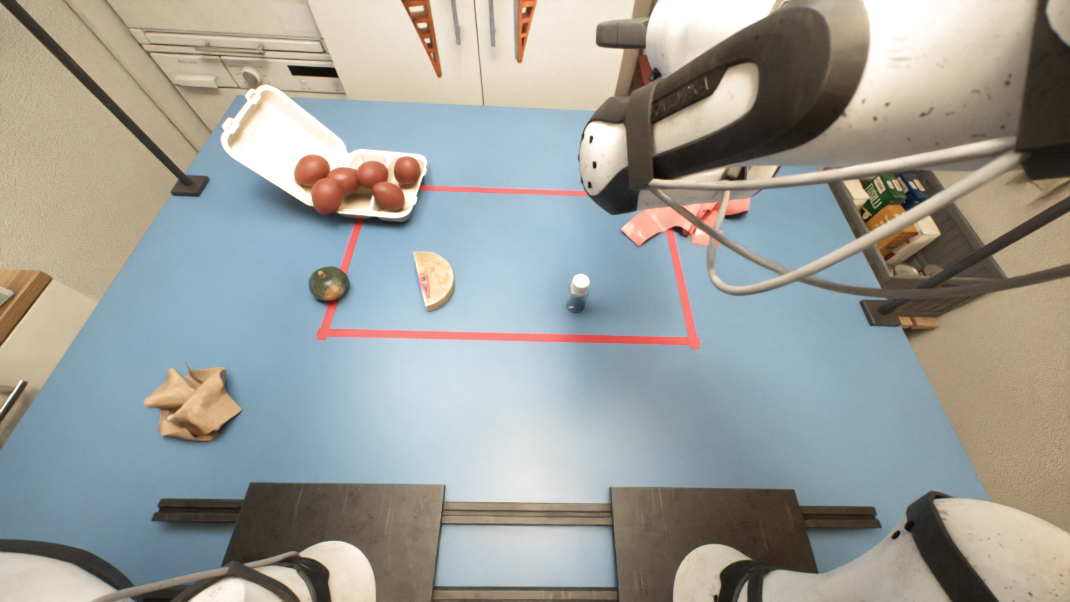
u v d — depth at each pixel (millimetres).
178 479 594
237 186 900
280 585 353
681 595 501
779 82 162
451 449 632
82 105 1043
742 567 432
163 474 596
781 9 162
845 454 654
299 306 751
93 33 1063
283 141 823
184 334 712
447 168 959
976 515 251
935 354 1257
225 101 1292
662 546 545
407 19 990
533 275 810
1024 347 1033
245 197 884
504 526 581
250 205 873
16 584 211
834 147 166
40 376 740
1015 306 1055
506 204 907
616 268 828
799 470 638
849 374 728
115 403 646
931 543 251
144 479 592
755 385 709
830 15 145
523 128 1049
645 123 247
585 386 695
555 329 749
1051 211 530
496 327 746
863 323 785
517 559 561
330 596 416
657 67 374
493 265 818
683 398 691
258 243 822
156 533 558
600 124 311
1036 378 1006
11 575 214
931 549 249
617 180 302
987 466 1106
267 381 675
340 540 533
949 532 252
